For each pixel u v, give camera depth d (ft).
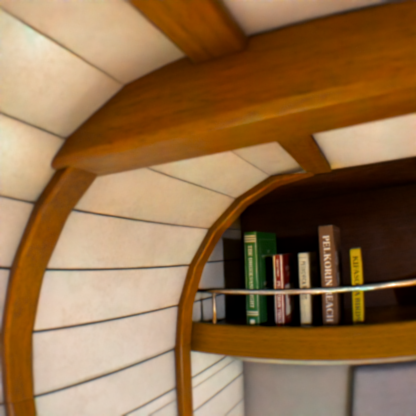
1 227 0.929
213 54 0.769
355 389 2.245
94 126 0.909
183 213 1.761
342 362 2.274
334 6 0.662
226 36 0.702
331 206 3.035
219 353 1.982
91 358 1.340
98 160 0.925
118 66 0.818
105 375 1.414
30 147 0.881
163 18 0.634
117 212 1.364
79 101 0.865
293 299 2.487
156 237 1.683
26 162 0.900
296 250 3.063
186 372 1.935
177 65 0.830
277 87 0.686
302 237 3.074
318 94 0.643
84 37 0.693
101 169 1.018
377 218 2.807
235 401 2.581
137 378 1.604
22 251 0.986
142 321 1.725
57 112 0.856
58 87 0.789
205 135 0.783
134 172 1.279
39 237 1.015
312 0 0.647
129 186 1.312
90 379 1.331
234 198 2.085
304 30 0.695
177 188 1.563
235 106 0.719
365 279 2.694
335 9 0.672
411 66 0.568
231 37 0.706
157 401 1.687
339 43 0.649
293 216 3.174
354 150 1.724
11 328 0.951
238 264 3.177
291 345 1.805
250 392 2.738
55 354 1.162
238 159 1.636
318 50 0.667
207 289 2.181
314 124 0.751
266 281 2.463
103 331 1.447
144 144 0.826
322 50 0.663
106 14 0.644
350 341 1.661
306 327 1.819
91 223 1.269
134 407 1.504
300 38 0.694
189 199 1.708
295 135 0.816
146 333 1.740
